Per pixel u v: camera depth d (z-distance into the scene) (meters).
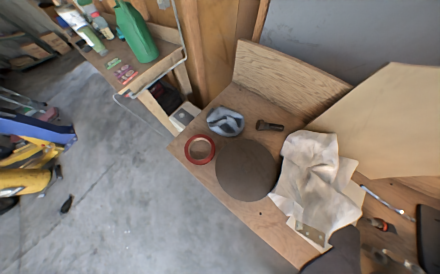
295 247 0.231
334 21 0.211
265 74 0.323
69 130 1.549
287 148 0.315
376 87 0.171
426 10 0.165
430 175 0.195
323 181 0.226
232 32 0.469
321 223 0.179
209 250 0.905
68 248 0.951
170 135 1.369
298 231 0.231
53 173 1.208
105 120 1.568
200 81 0.858
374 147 0.221
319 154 0.261
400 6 0.169
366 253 0.206
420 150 0.182
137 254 0.916
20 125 1.024
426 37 0.175
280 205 0.268
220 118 0.345
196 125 0.378
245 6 0.357
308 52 0.288
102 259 0.904
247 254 0.871
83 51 0.795
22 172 0.991
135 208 1.077
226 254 0.884
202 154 0.338
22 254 0.967
